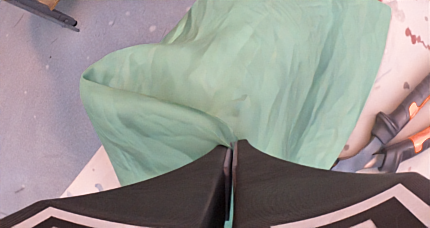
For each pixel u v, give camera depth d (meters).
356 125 0.132
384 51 0.137
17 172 1.145
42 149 1.121
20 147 1.197
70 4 1.374
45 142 1.128
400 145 0.089
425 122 0.085
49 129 1.145
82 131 1.051
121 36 1.132
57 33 1.346
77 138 1.050
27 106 1.274
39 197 1.020
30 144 1.170
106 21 1.206
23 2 1.003
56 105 1.176
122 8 1.185
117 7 1.202
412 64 0.115
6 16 1.673
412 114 0.090
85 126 1.053
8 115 1.327
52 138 1.116
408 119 0.091
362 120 0.130
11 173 1.163
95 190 0.224
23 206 1.042
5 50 1.546
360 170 0.113
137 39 1.086
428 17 0.113
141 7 1.134
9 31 1.592
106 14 1.221
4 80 1.450
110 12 1.213
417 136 0.080
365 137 0.123
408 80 0.113
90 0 1.307
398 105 0.108
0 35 1.635
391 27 0.138
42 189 1.031
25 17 1.549
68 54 1.253
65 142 1.072
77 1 1.354
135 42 1.085
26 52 1.427
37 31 1.439
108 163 0.230
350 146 0.128
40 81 1.288
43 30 1.414
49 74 1.272
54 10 1.161
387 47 0.136
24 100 1.301
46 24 1.419
